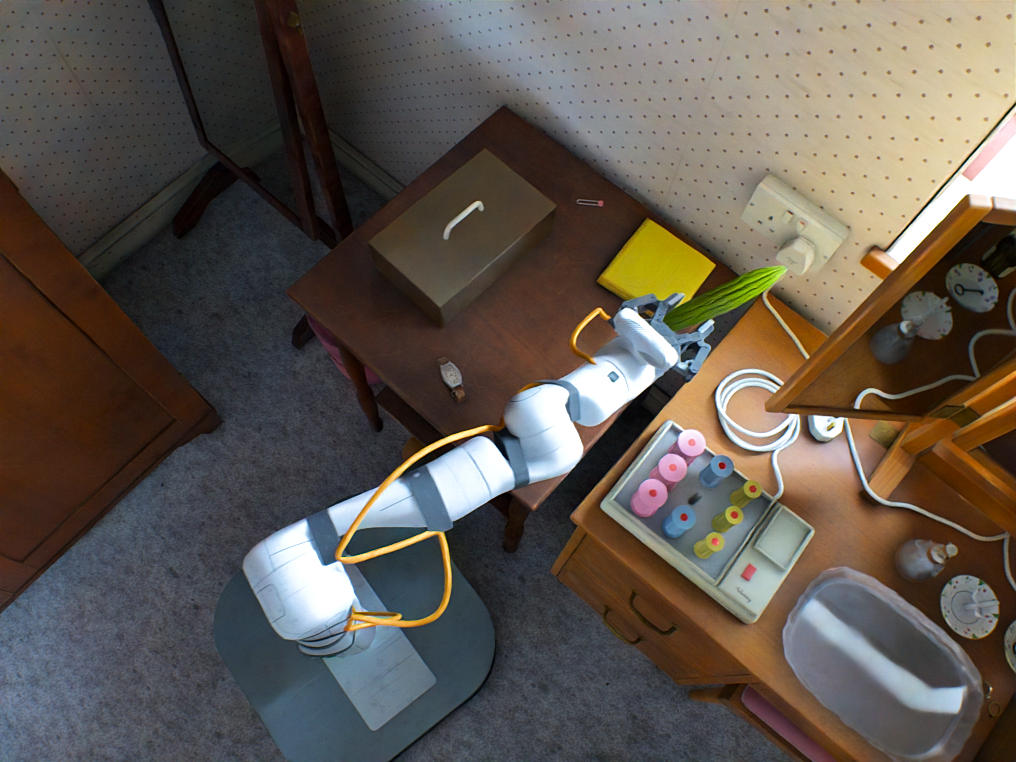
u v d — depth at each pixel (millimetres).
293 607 749
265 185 1799
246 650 1433
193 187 2119
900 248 1063
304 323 1963
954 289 721
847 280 1158
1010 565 1111
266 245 2123
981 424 1013
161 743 1625
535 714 1681
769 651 1055
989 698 1035
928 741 1012
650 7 1044
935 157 897
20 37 1451
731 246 1299
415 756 1638
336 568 789
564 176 1369
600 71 1212
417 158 1902
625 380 922
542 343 1239
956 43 779
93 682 1667
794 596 1086
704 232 1323
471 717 1674
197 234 2131
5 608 1640
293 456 1892
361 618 832
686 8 1003
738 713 1373
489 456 832
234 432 1910
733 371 1221
